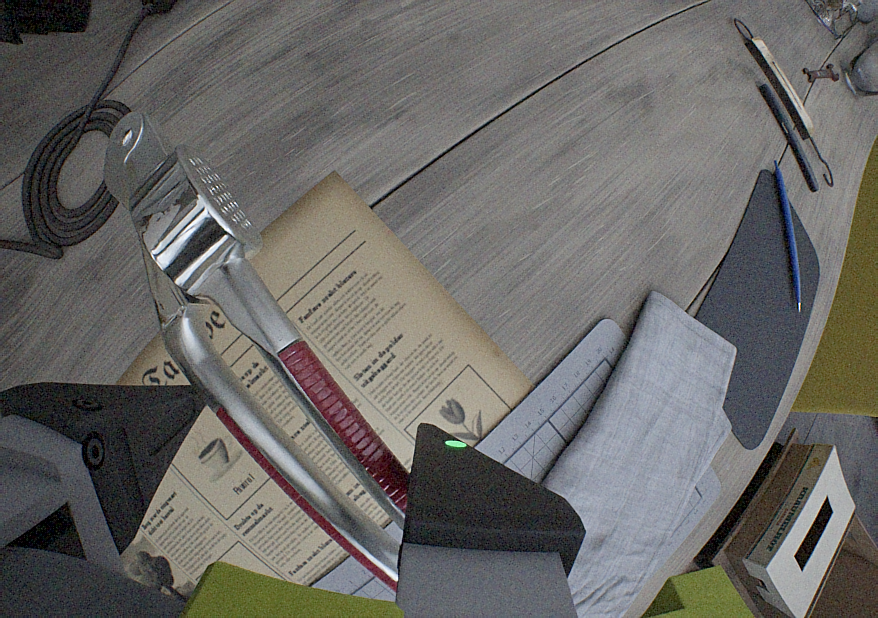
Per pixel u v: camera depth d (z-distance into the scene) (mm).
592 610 233
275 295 213
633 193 272
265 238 214
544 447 237
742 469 281
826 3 440
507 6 265
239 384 105
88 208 184
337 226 223
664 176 281
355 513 102
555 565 54
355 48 235
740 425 279
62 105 182
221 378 102
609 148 271
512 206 249
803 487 991
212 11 214
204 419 197
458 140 246
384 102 236
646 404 244
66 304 179
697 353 269
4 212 168
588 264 258
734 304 286
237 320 100
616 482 241
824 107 400
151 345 193
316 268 219
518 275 246
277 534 200
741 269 291
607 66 280
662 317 255
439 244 236
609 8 290
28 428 51
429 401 227
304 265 218
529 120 258
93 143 189
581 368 246
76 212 180
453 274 236
